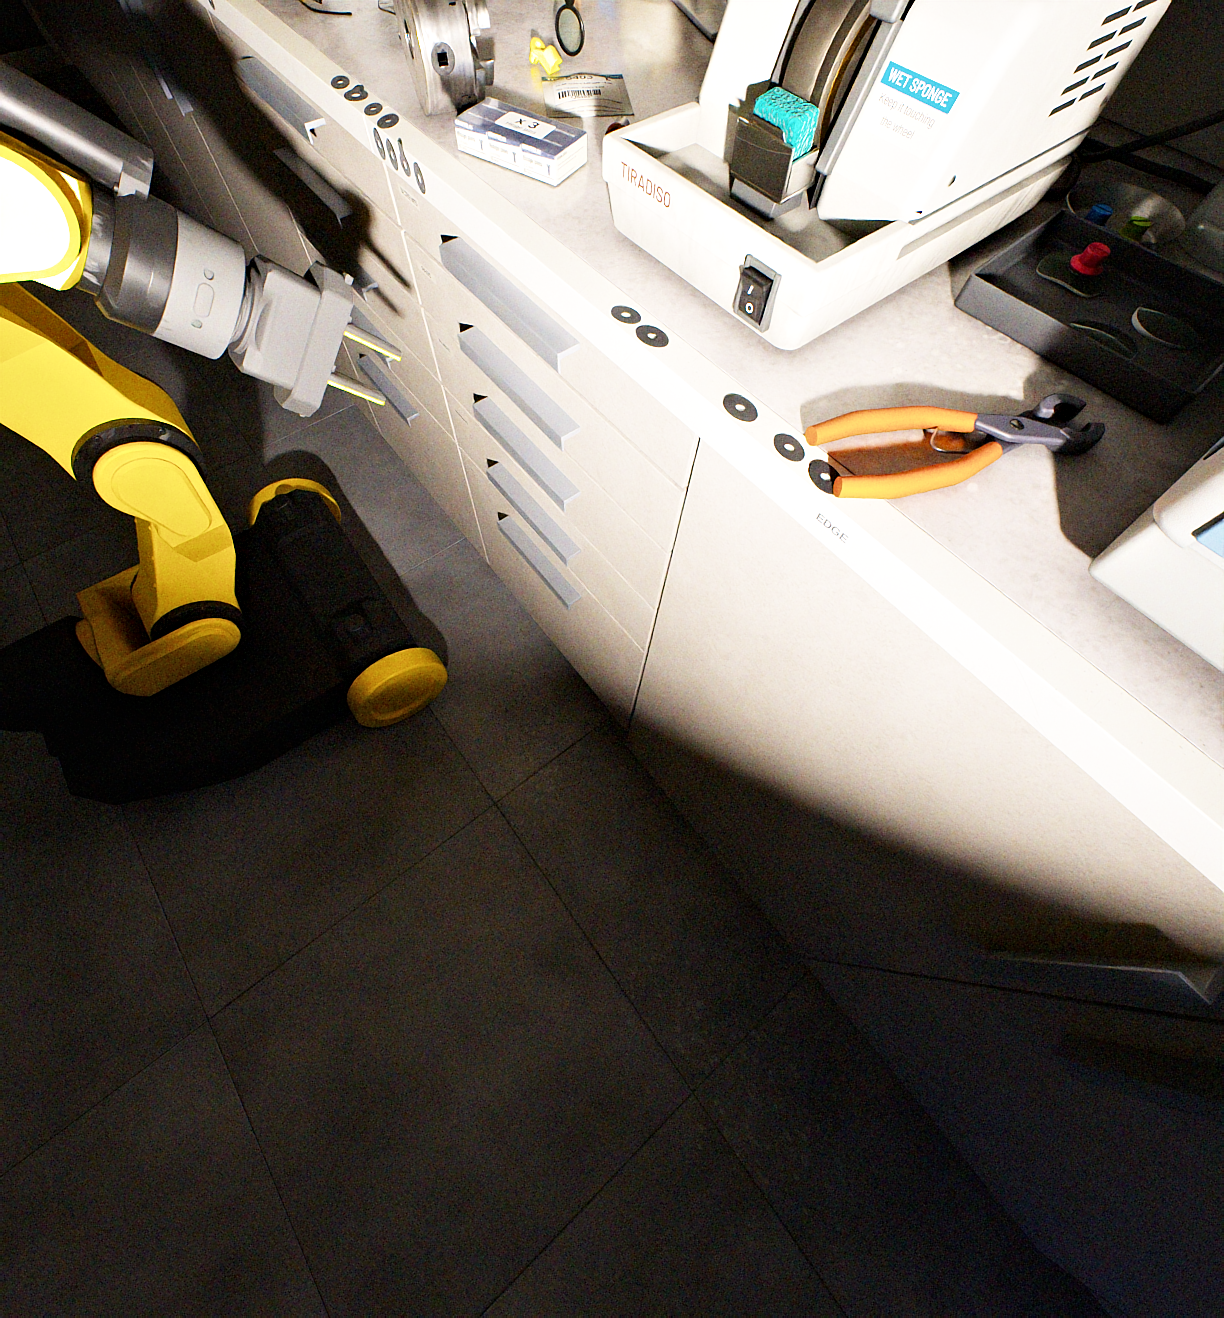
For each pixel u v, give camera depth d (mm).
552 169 483
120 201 365
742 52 391
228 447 1576
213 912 1064
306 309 456
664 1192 899
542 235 462
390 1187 897
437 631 1333
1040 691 298
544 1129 931
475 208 479
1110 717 285
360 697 1069
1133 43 373
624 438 530
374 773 1185
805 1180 908
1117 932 376
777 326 380
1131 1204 559
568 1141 925
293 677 1092
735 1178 907
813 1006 1013
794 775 633
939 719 399
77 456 686
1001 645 303
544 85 577
